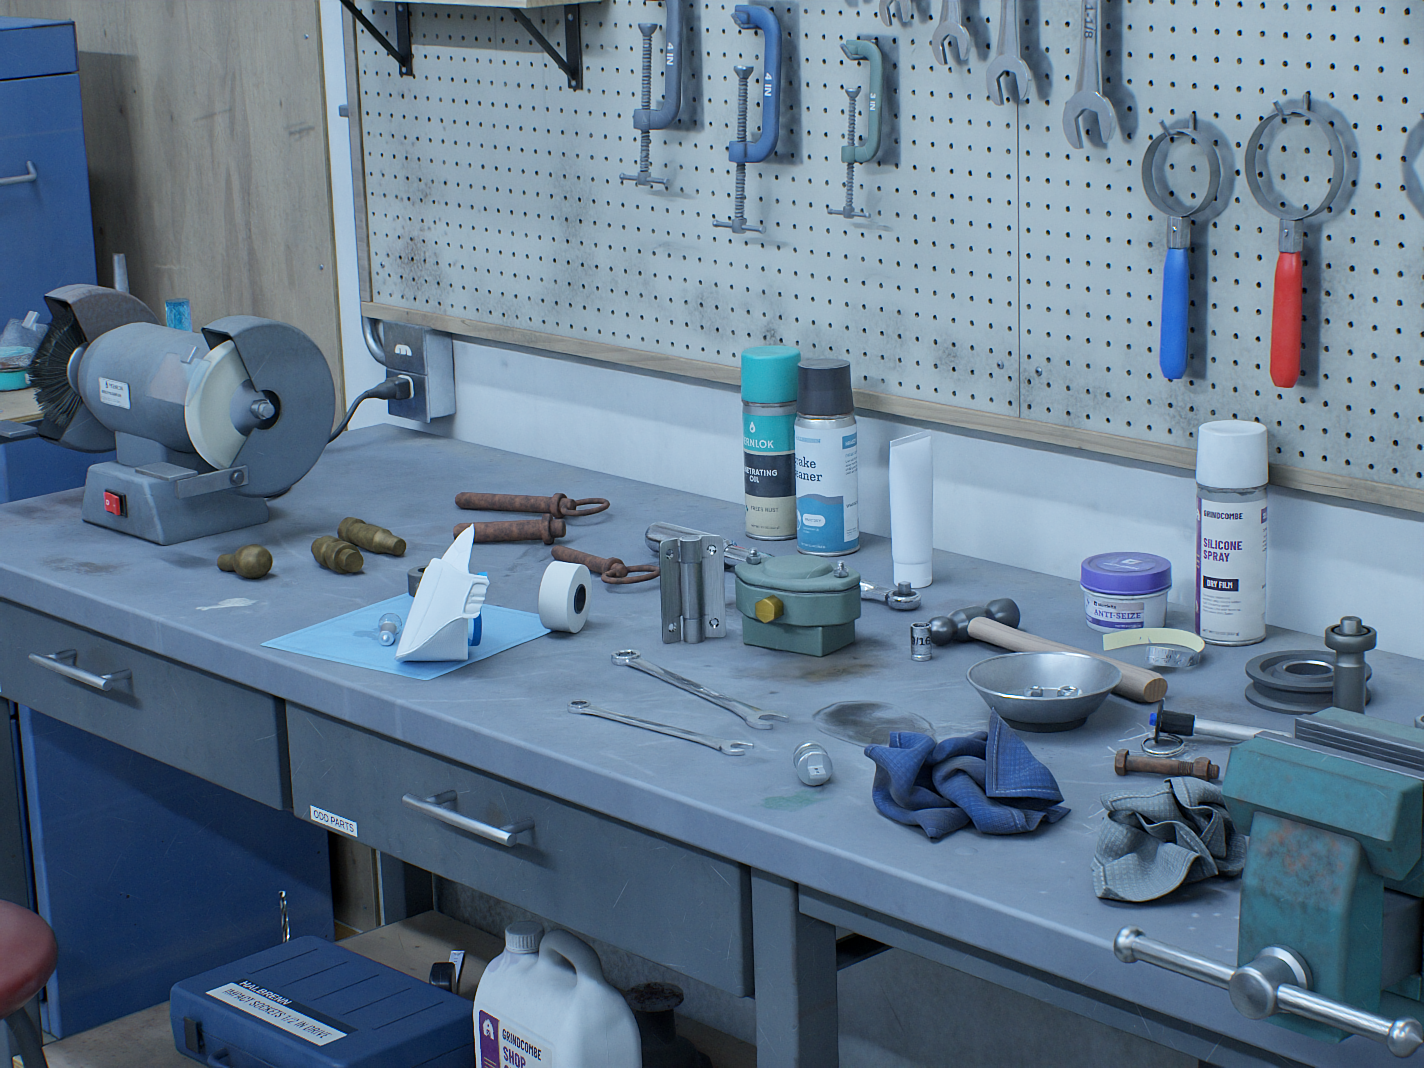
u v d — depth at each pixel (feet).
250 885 12.727
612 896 8.009
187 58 12.774
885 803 7.346
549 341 11.154
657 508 10.563
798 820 7.344
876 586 9.262
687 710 8.246
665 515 10.457
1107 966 6.524
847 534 9.823
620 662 8.678
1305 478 8.611
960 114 9.372
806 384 9.710
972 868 6.981
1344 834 5.619
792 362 9.925
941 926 6.903
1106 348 9.111
